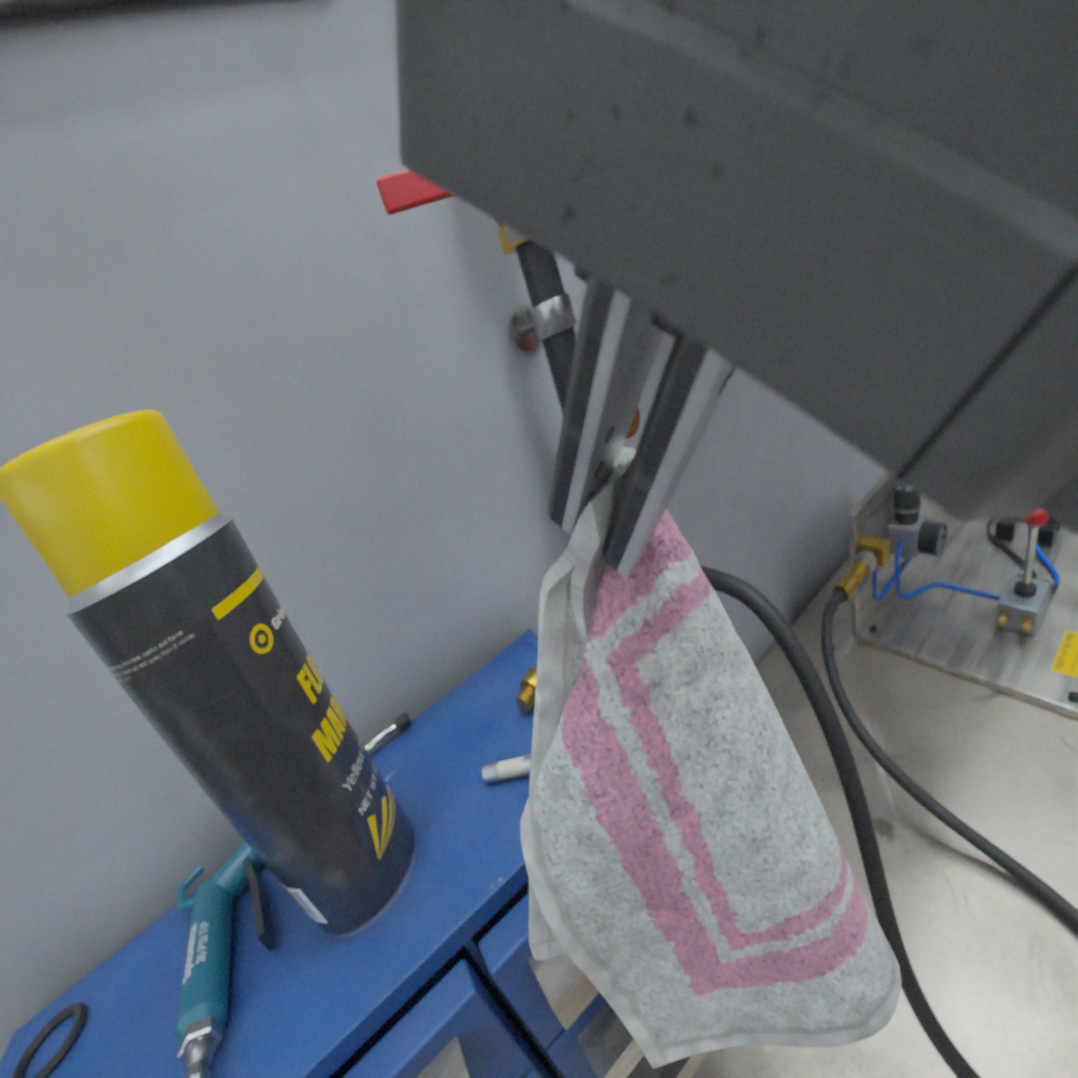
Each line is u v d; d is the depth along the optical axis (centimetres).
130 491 15.0
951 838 38.7
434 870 24.1
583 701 13.1
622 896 15.1
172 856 29.1
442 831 26.0
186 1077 17.6
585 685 13.1
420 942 21.0
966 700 48.1
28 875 24.9
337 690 33.7
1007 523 62.1
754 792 14.5
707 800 14.4
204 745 17.3
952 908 34.8
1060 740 41.0
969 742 44.5
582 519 10.9
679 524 51.2
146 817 28.0
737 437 54.4
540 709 14.7
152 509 15.6
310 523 30.8
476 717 33.4
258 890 24.9
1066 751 40.1
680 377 7.1
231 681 17.4
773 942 15.9
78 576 14.7
